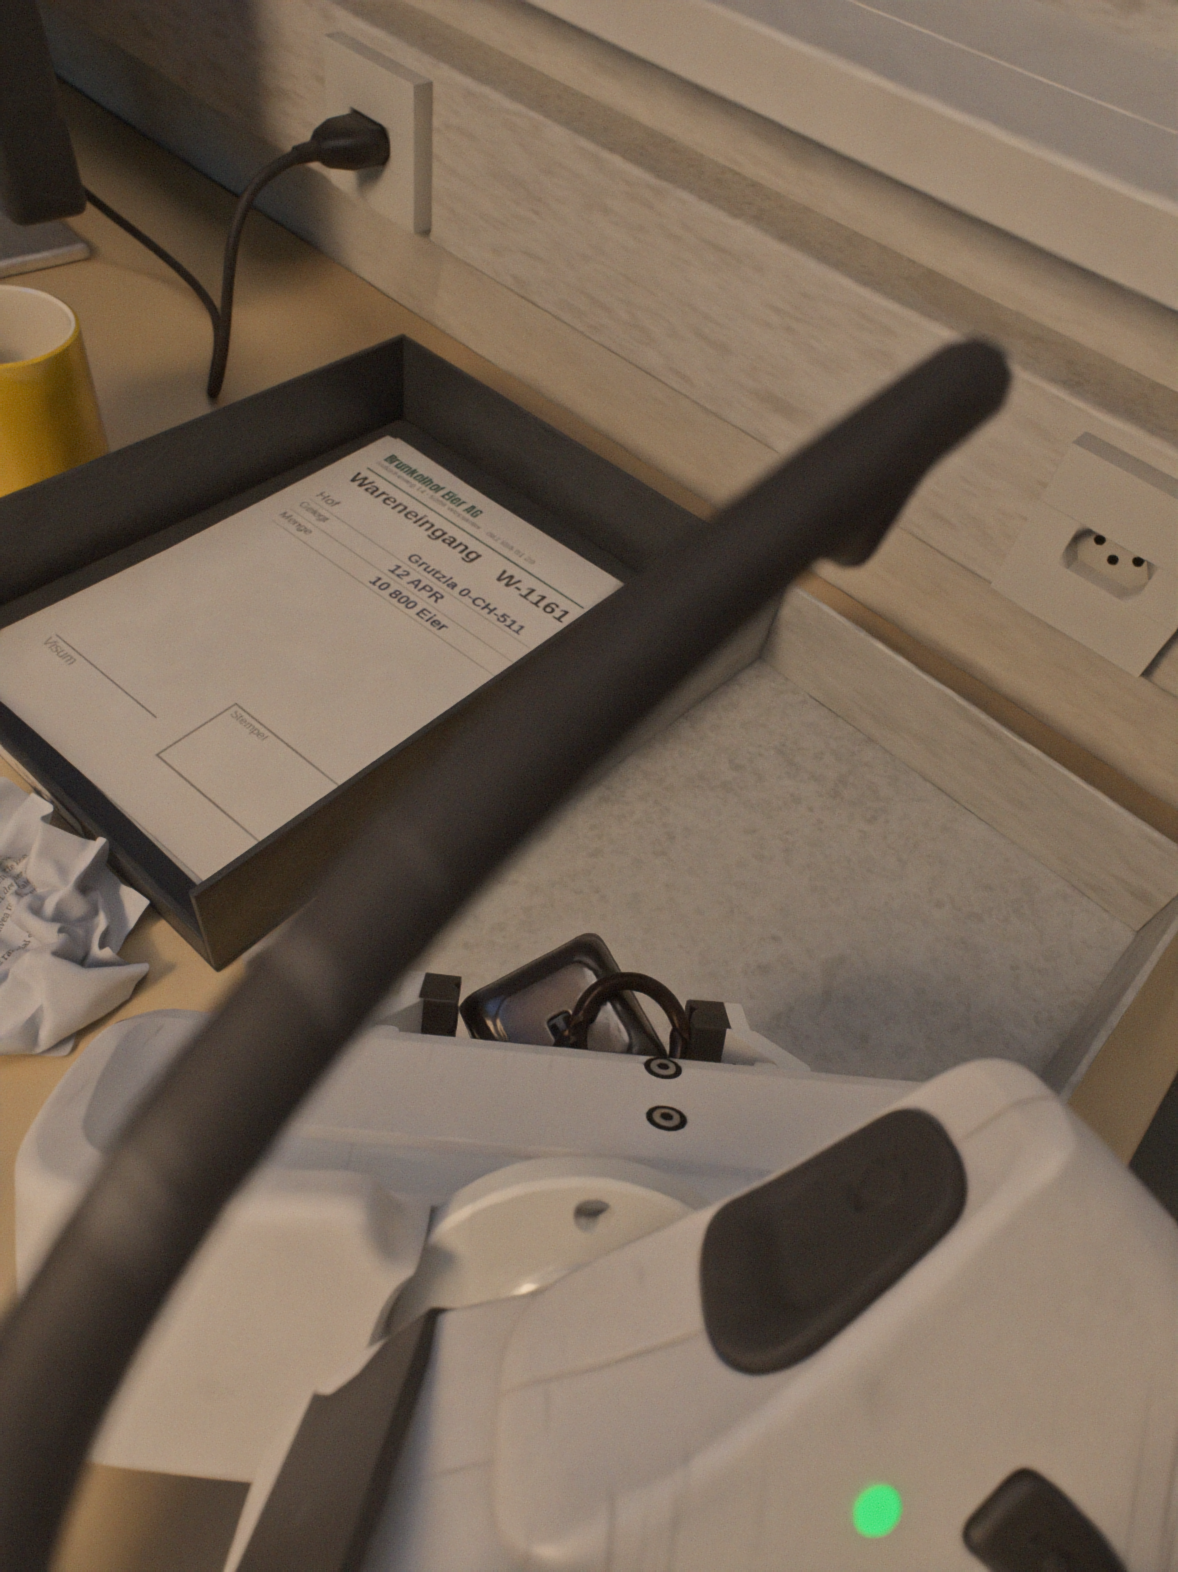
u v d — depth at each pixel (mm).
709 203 510
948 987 468
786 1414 92
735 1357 98
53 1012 388
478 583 589
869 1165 109
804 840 509
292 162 589
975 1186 99
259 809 473
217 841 459
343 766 495
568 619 581
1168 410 443
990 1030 457
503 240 610
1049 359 457
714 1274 108
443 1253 163
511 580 594
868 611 631
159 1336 157
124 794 468
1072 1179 97
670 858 490
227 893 396
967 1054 448
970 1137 105
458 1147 188
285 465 625
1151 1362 100
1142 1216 100
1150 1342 100
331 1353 158
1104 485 435
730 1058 258
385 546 597
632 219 542
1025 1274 96
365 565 585
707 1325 105
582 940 271
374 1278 155
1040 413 452
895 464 51
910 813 529
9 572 521
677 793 516
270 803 476
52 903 413
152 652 522
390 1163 183
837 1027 447
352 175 647
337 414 634
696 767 528
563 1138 192
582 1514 91
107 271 749
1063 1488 99
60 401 532
